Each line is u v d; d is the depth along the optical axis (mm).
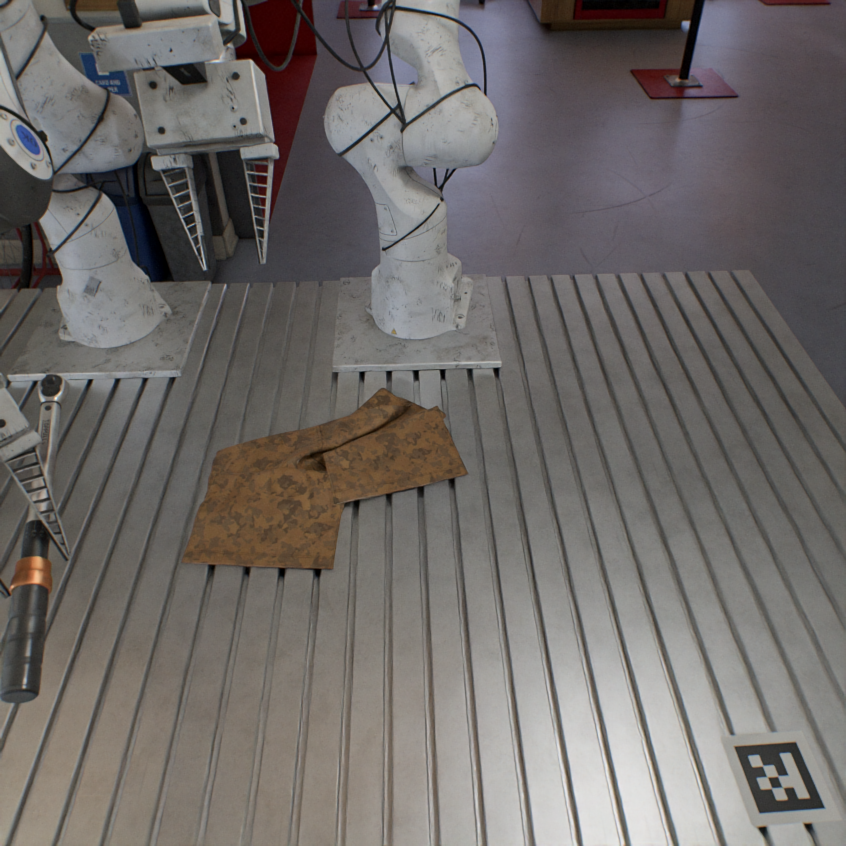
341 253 3361
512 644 848
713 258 3303
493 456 1074
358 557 941
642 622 868
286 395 1180
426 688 822
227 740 768
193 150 677
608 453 1077
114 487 1034
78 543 965
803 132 4382
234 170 3252
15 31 904
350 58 5513
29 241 3117
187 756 756
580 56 5507
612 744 762
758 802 718
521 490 1025
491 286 1417
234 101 649
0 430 543
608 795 724
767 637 852
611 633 857
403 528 976
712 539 958
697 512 993
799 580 910
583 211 3650
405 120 1039
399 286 1219
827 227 3509
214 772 755
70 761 753
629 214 3623
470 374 1236
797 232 3475
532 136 4367
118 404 1167
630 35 5904
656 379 1203
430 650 856
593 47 5672
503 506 1003
